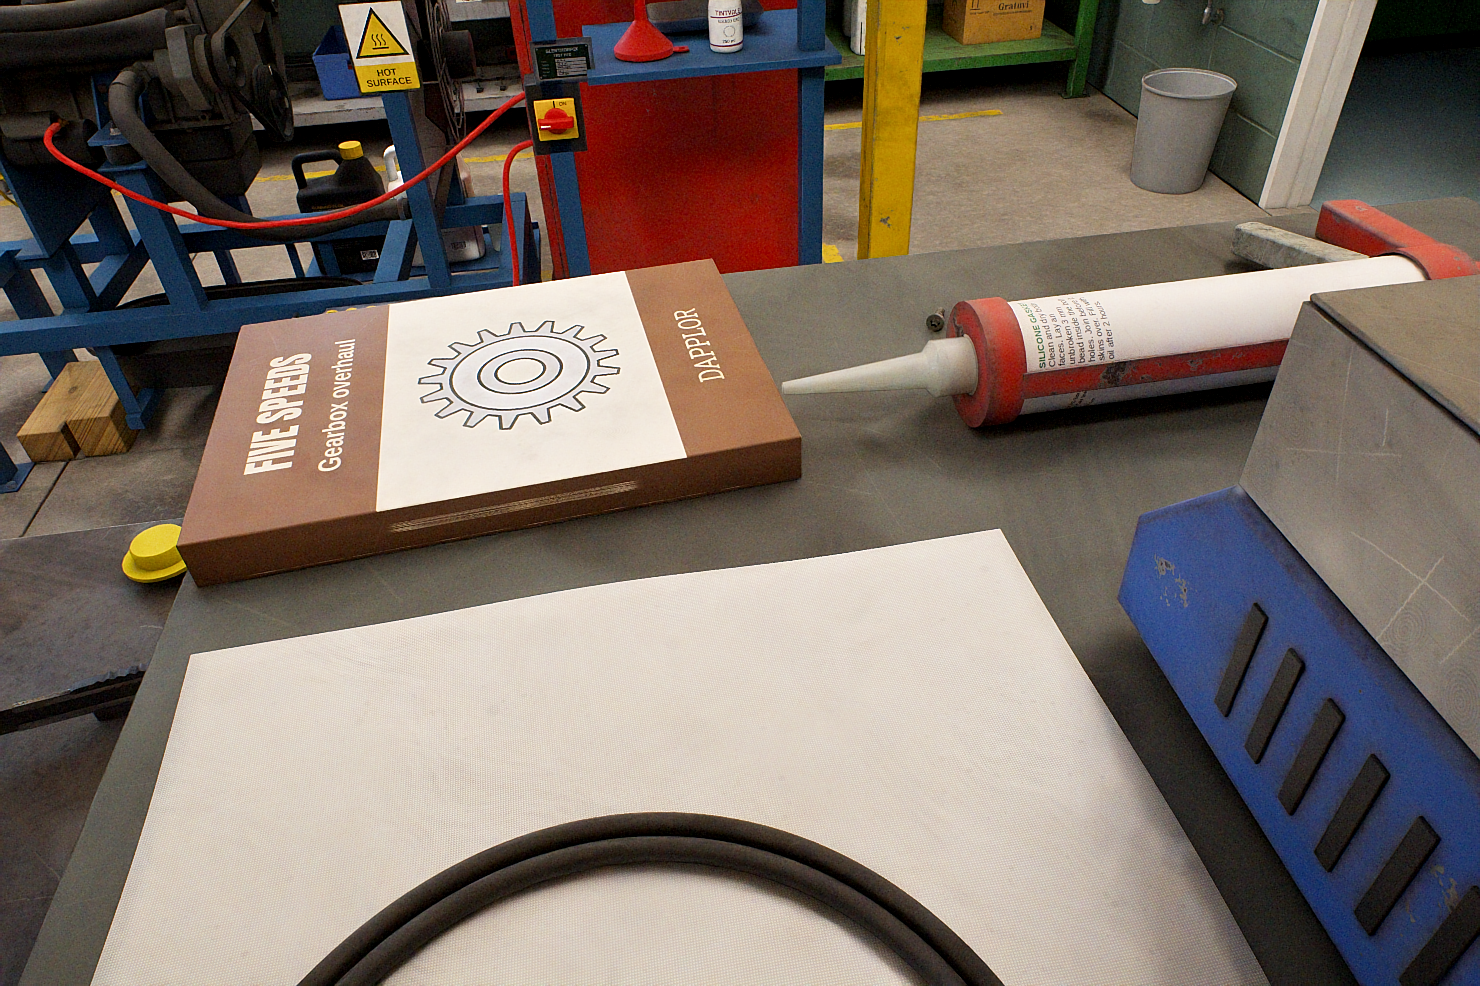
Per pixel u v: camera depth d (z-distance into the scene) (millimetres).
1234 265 554
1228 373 432
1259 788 270
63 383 2279
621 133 2041
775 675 337
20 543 718
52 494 2082
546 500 396
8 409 2343
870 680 334
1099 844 285
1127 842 285
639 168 2092
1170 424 441
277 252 2956
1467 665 196
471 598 372
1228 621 275
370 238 2408
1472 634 194
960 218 2963
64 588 679
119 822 303
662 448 404
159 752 323
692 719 324
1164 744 311
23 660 629
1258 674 264
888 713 323
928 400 462
